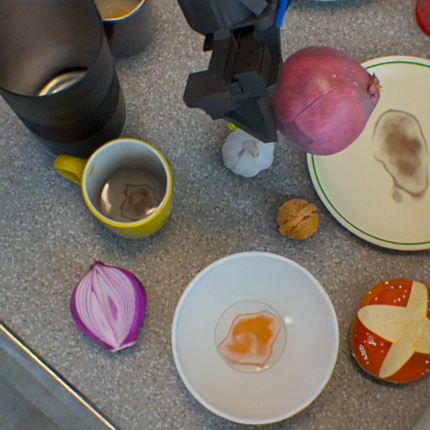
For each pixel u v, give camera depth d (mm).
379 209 727
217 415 695
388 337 662
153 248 723
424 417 687
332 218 732
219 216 730
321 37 766
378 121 744
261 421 629
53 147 691
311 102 468
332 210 714
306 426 695
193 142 743
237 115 482
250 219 730
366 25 770
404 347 663
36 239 721
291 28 767
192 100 440
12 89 670
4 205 727
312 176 719
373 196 731
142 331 708
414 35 769
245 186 736
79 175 650
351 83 469
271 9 431
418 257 727
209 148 742
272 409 651
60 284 714
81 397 692
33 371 696
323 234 729
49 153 735
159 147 741
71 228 724
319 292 656
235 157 704
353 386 703
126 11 759
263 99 447
